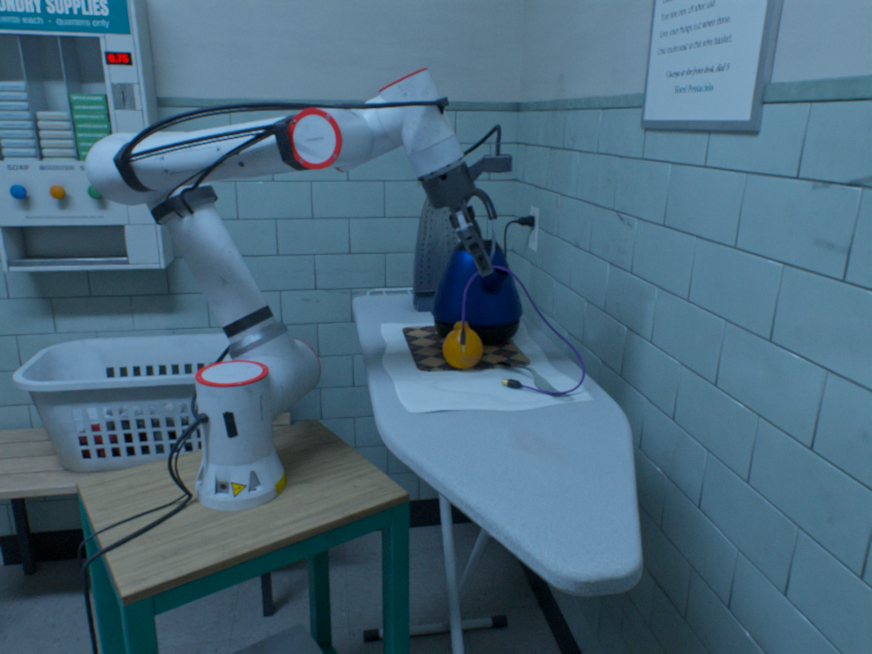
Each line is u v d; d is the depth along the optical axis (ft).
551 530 2.404
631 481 2.740
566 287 5.263
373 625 6.004
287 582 6.547
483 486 2.685
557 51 5.300
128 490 3.837
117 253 6.095
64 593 6.402
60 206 5.546
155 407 5.844
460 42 6.074
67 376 6.043
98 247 6.056
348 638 5.855
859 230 2.405
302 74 5.942
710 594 3.441
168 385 5.362
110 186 3.459
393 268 6.556
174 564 3.210
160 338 6.231
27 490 5.354
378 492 3.827
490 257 4.131
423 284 5.020
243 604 6.254
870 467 2.402
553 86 5.416
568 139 5.097
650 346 3.948
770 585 2.971
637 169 4.023
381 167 6.263
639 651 4.270
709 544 3.428
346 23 5.882
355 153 3.166
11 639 5.855
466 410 3.379
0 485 5.395
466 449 2.982
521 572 6.713
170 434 5.989
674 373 3.692
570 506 2.553
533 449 2.987
